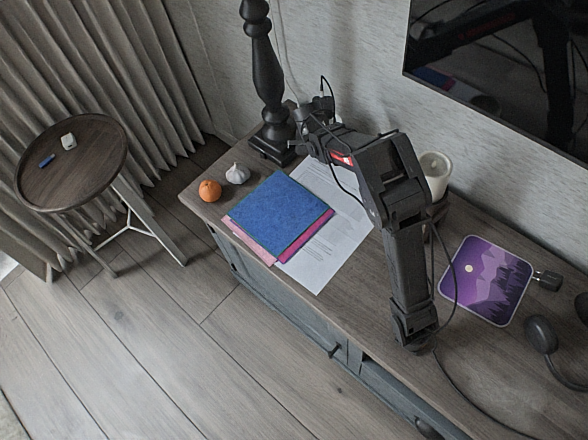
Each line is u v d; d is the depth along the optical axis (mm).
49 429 1383
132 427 1359
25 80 1231
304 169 1091
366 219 997
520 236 927
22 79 1210
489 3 572
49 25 1190
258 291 1461
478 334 835
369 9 817
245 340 1462
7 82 1198
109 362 1480
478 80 686
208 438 1316
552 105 617
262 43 848
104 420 1380
